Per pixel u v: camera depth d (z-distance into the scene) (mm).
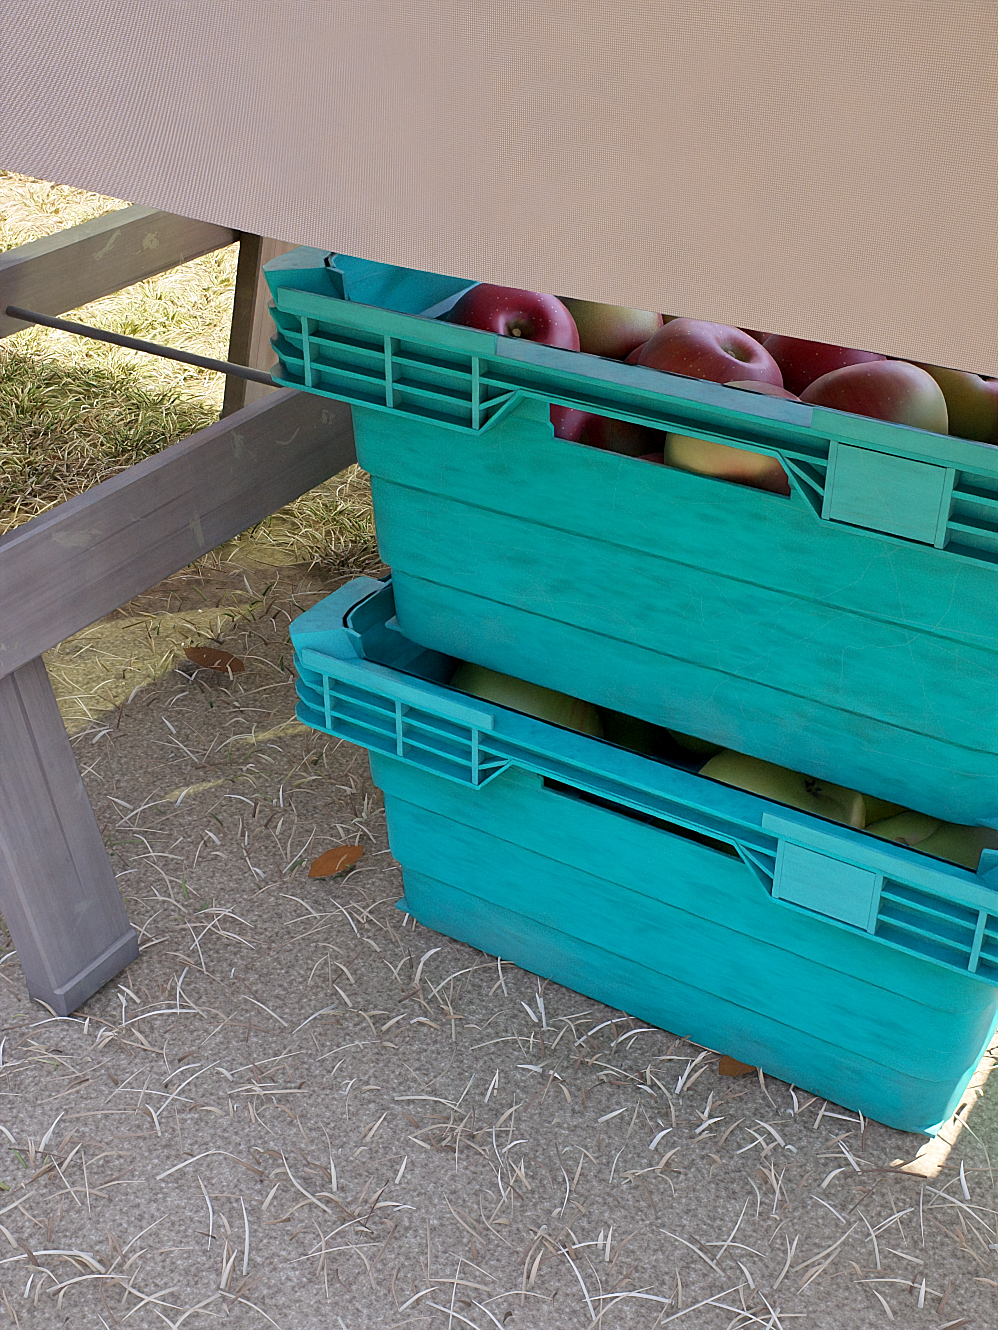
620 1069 860
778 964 796
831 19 341
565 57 373
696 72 361
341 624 844
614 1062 864
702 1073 858
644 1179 799
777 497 671
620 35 365
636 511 713
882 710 700
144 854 1011
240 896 978
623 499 713
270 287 734
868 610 674
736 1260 759
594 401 671
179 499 899
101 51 444
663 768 760
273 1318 733
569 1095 834
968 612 650
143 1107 838
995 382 767
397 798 892
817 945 771
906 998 762
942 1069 777
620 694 782
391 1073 858
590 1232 773
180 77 432
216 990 910
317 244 430
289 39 407
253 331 1446
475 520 771
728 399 644
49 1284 749
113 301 1842
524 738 780
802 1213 782
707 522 696
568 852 833
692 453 690
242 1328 729
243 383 1479
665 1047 873
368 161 411
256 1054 869
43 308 1230
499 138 390
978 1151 814
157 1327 730
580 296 399
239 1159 810
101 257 1258
